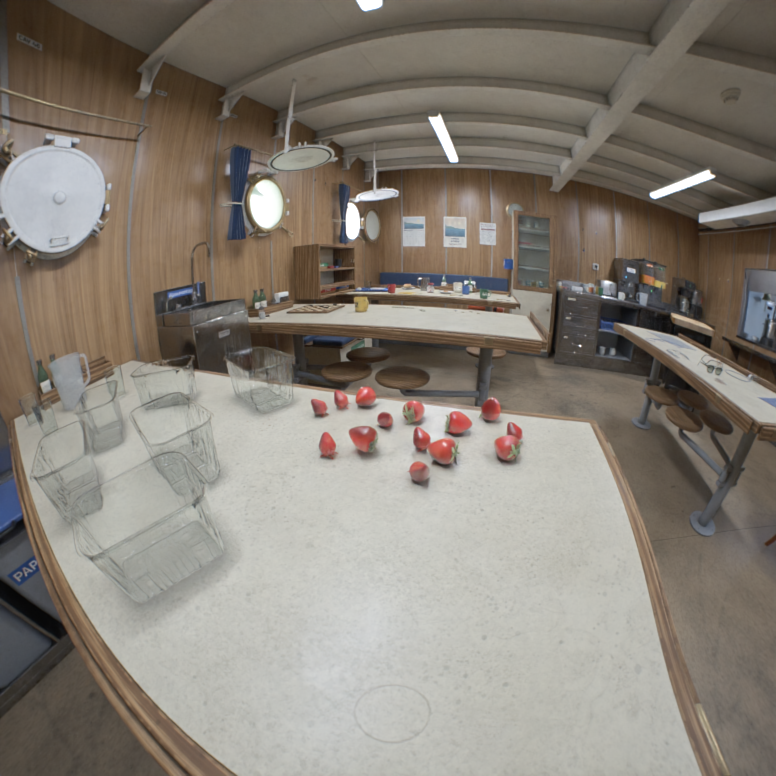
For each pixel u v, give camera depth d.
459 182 3.437
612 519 0.322
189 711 0.097
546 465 0.465
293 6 0.514
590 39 0.476
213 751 0.073
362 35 0.777
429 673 0.173
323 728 0.114
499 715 0.119
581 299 2.987
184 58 0.632
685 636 0.410
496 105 1.525
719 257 1.966
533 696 0.129
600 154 1.842
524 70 0.963
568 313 3.105
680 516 0.963
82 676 0.278
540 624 0.206
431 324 1.540
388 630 0.223
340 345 2.486
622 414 2.130
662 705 0.075
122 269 0.952
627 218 2.798
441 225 3.737
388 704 0.142
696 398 1.320
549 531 0.330
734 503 0.845
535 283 3.410
